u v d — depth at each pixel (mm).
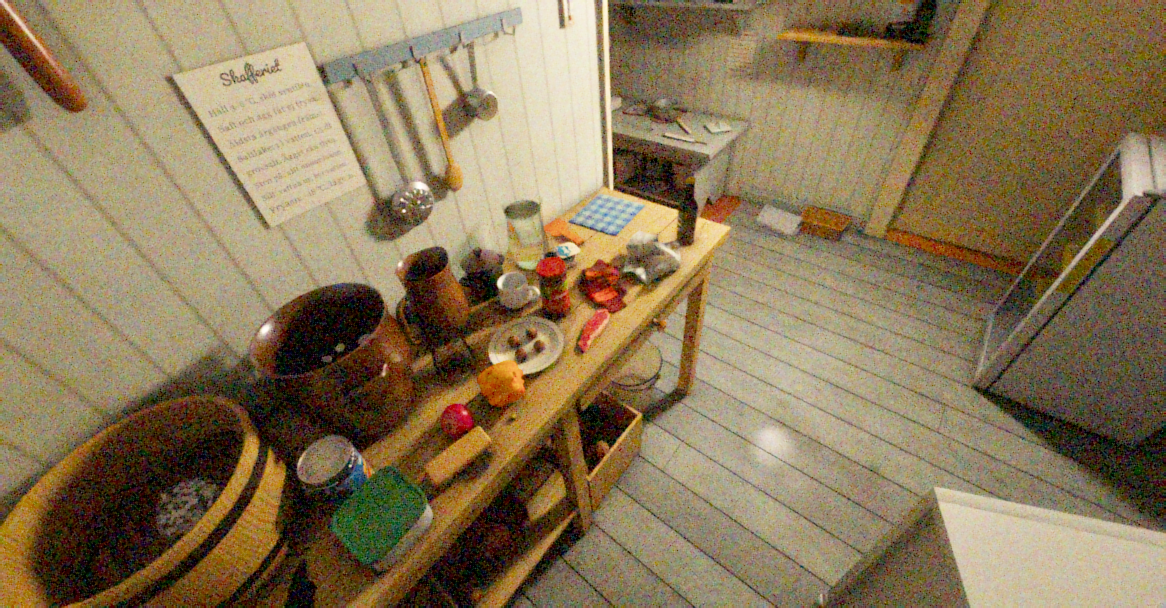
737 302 2225
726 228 1325
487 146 1128
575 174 1448
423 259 1031
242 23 678
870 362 1887
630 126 2741
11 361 626
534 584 1379
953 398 1728
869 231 2516
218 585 622
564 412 933
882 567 942
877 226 2473
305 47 747
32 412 663
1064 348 1482
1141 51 1650
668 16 2594
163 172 673
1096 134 1837
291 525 731
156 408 736
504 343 1041
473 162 1113
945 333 1967
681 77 2750
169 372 779
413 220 1010
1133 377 1405
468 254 1153
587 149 1446
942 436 1618
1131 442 1507
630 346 1125
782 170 2665
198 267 753
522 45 1092
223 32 665
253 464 662
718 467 1605
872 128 2247
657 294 1135
